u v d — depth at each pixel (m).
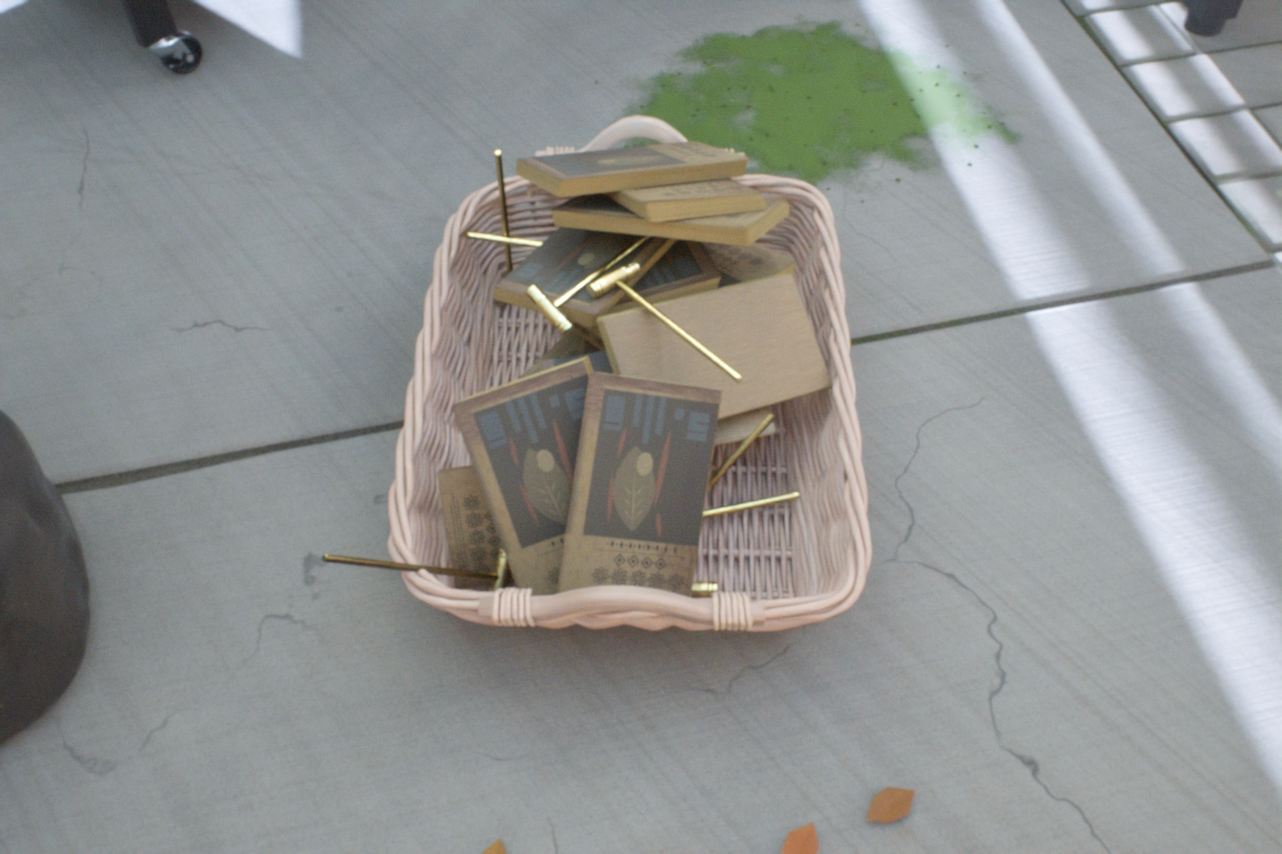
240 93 1.428
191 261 1.247
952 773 0.897
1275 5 1.538
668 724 0.923
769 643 0.966
